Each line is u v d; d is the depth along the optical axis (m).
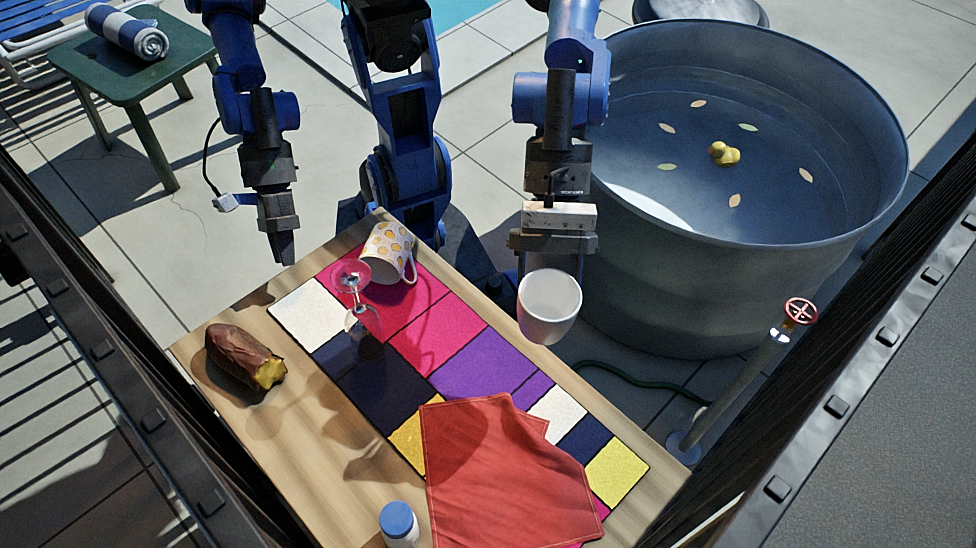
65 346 1.913
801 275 1.577
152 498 1.654
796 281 1.598
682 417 1.813
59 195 2.273
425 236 1.730
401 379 0.994
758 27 1.945
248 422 0.952
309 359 1.017
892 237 1.711
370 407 0.965
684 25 1.984
